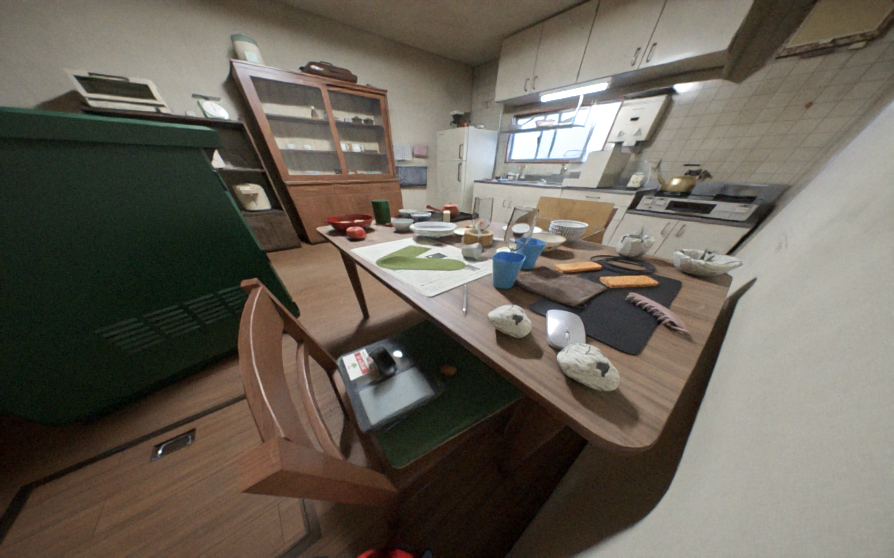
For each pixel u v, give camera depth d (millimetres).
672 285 543
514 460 563
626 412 264
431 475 558
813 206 629
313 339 542
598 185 2013
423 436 444
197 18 1647
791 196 1242
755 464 164
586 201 1174
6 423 803
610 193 1979
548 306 456
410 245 791
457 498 635
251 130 2102
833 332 199
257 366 249
